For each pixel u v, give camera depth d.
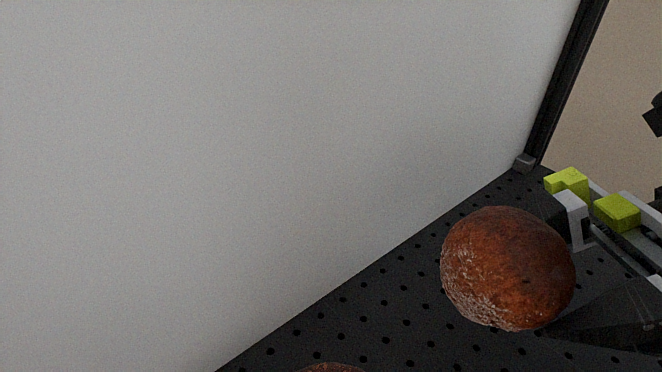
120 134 0.170
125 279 0.208
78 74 0.149
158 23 0.159
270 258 0.281
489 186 0.494
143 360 0.246
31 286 0.177
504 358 0.319
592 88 0.863
